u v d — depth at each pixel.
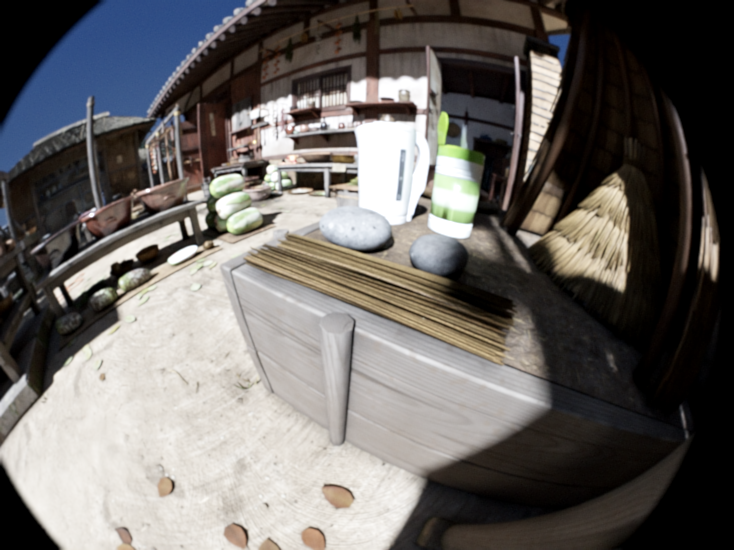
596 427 0.085
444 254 0.270
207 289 0.904
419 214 0.607
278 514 0.267
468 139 3.464
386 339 0.200
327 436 0.430
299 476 0.346
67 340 0.480
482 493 0.253
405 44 1.386
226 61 2.504
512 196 1.829
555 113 0.249
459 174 0.370
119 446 0.274
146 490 0.216
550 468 0.137
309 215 1.903
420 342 0.196
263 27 1.465
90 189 3.734
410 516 0.265
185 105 3.870
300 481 0.336
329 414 0.311
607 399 0.097
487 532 0.115
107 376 0.437
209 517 0.225
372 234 0.320
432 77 1.342
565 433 0.113
